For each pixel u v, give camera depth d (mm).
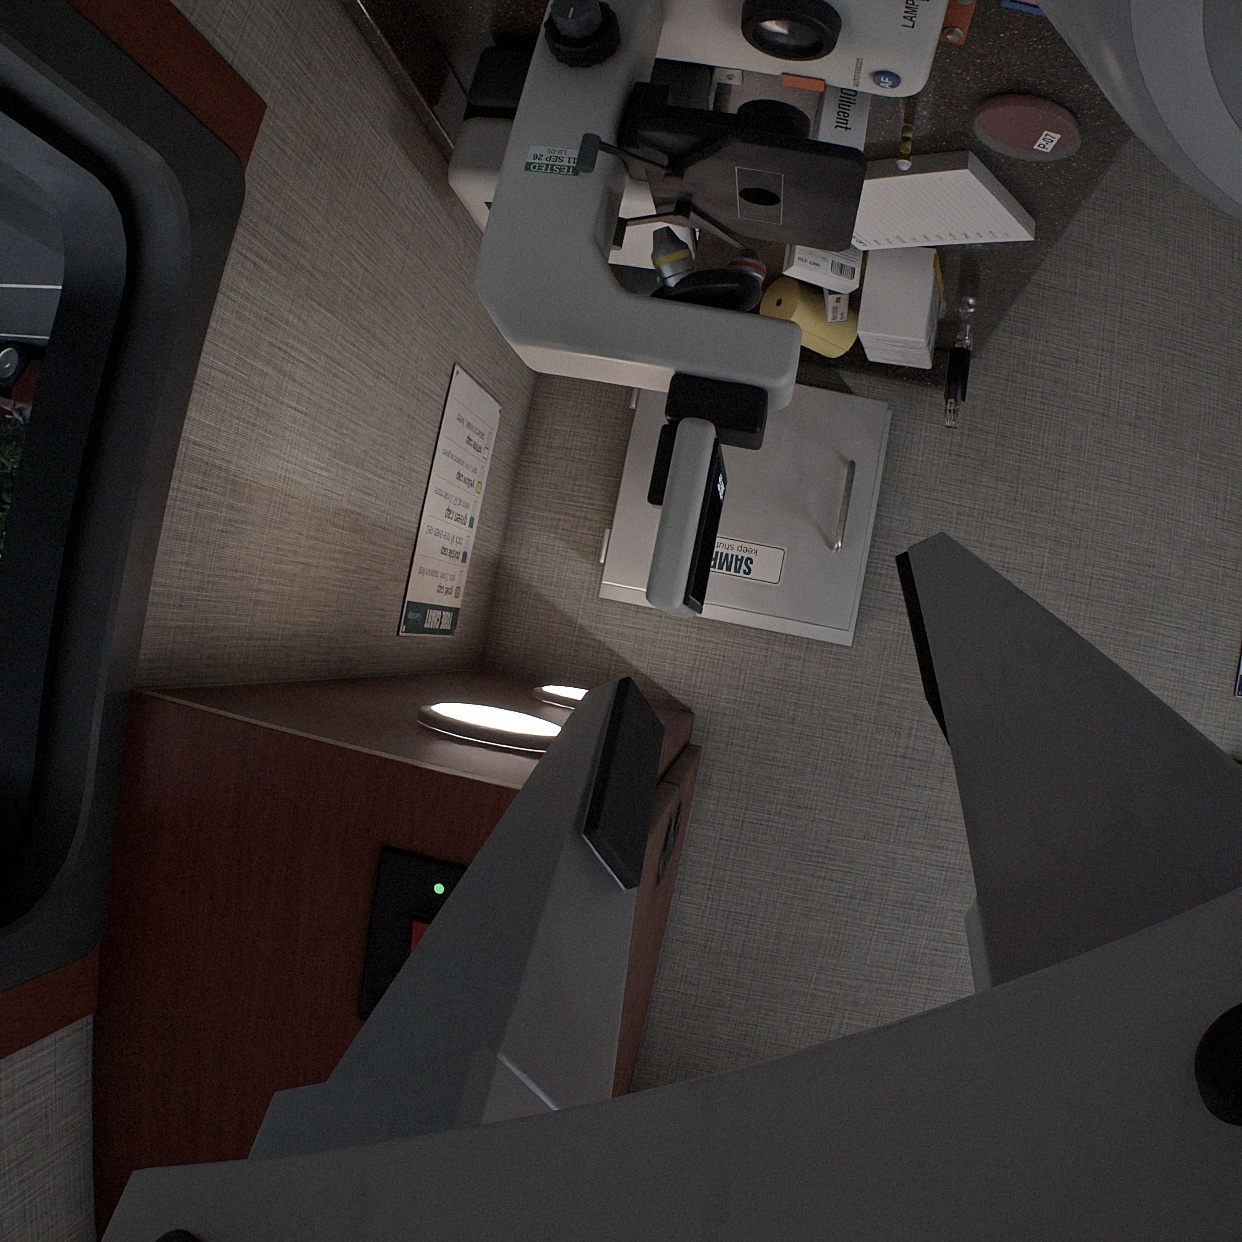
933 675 105
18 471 570
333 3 649
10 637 568
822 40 605
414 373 1016
